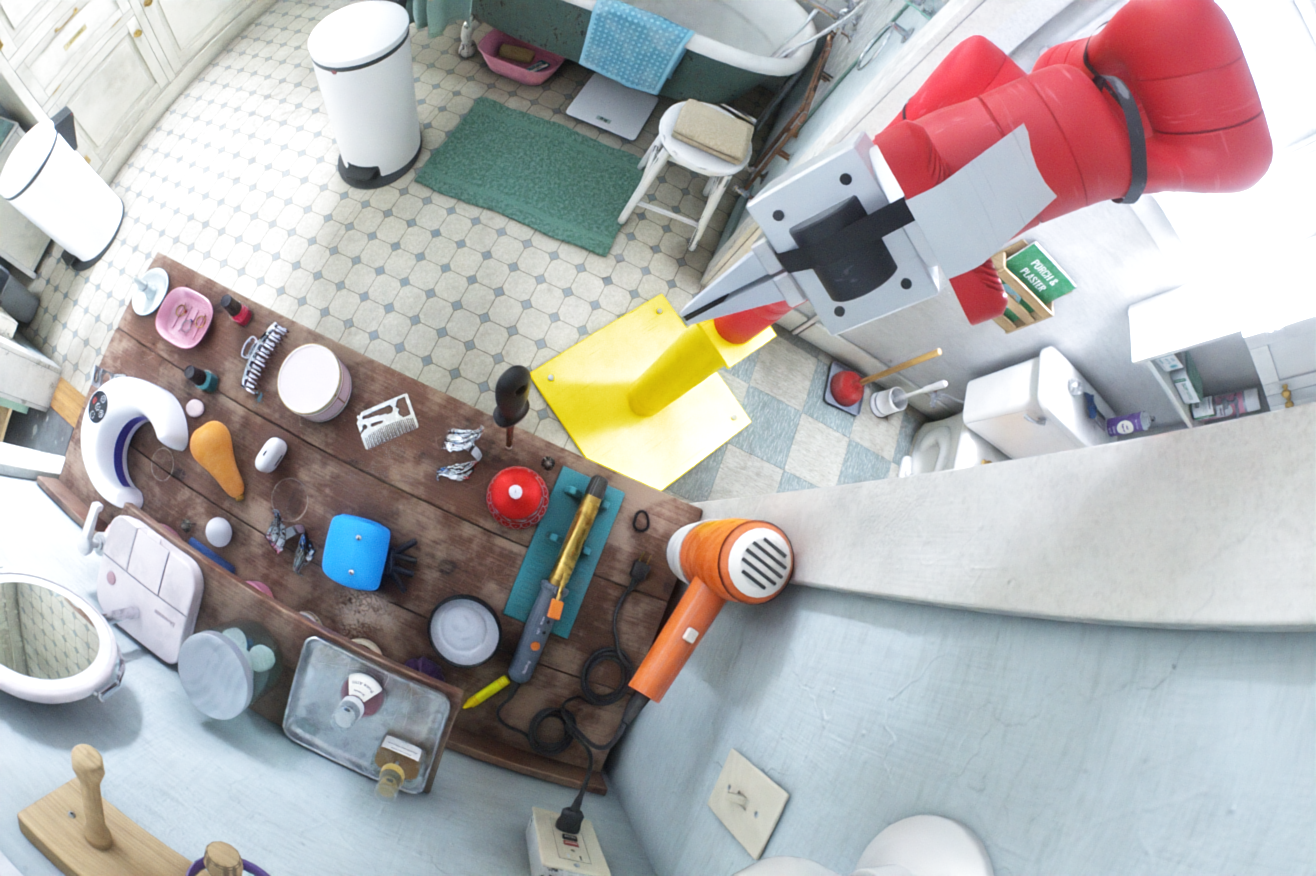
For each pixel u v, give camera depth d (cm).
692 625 49.3
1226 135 10.2
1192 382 91.5
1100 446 23.1
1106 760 16.1
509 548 71.1
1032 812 18.3
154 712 27.6
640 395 153.4
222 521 55.4
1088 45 15.6
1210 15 7.2
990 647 27.1
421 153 157.4
